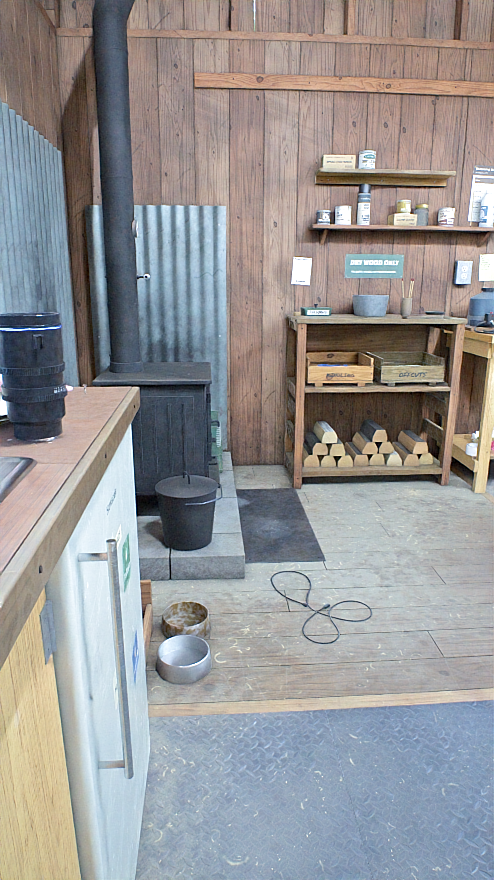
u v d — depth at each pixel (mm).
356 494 3000
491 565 2242
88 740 660
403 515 2729
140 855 1092
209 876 1053
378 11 2912
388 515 2730
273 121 2946
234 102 2909
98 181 2973
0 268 1890
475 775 1274
